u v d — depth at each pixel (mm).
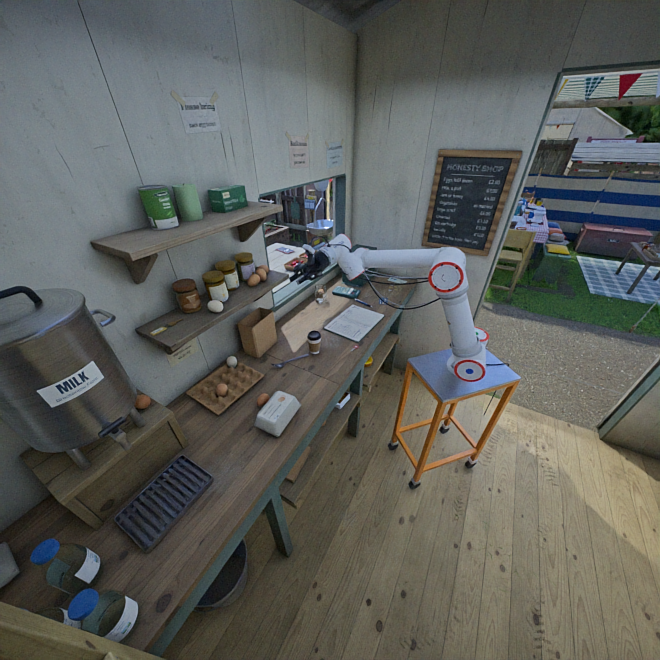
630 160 4430
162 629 621
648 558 1409
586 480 1725
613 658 1144
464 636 1200
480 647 1174
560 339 2887
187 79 844
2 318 525
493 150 1438
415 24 1362
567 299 3559
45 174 644
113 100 711
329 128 1514
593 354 2689
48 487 678
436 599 1296
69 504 680
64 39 610
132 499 827
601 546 1452
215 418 1059
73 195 696
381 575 1368
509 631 1210
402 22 1382
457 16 1280
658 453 1802
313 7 1279
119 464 771
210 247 1082
